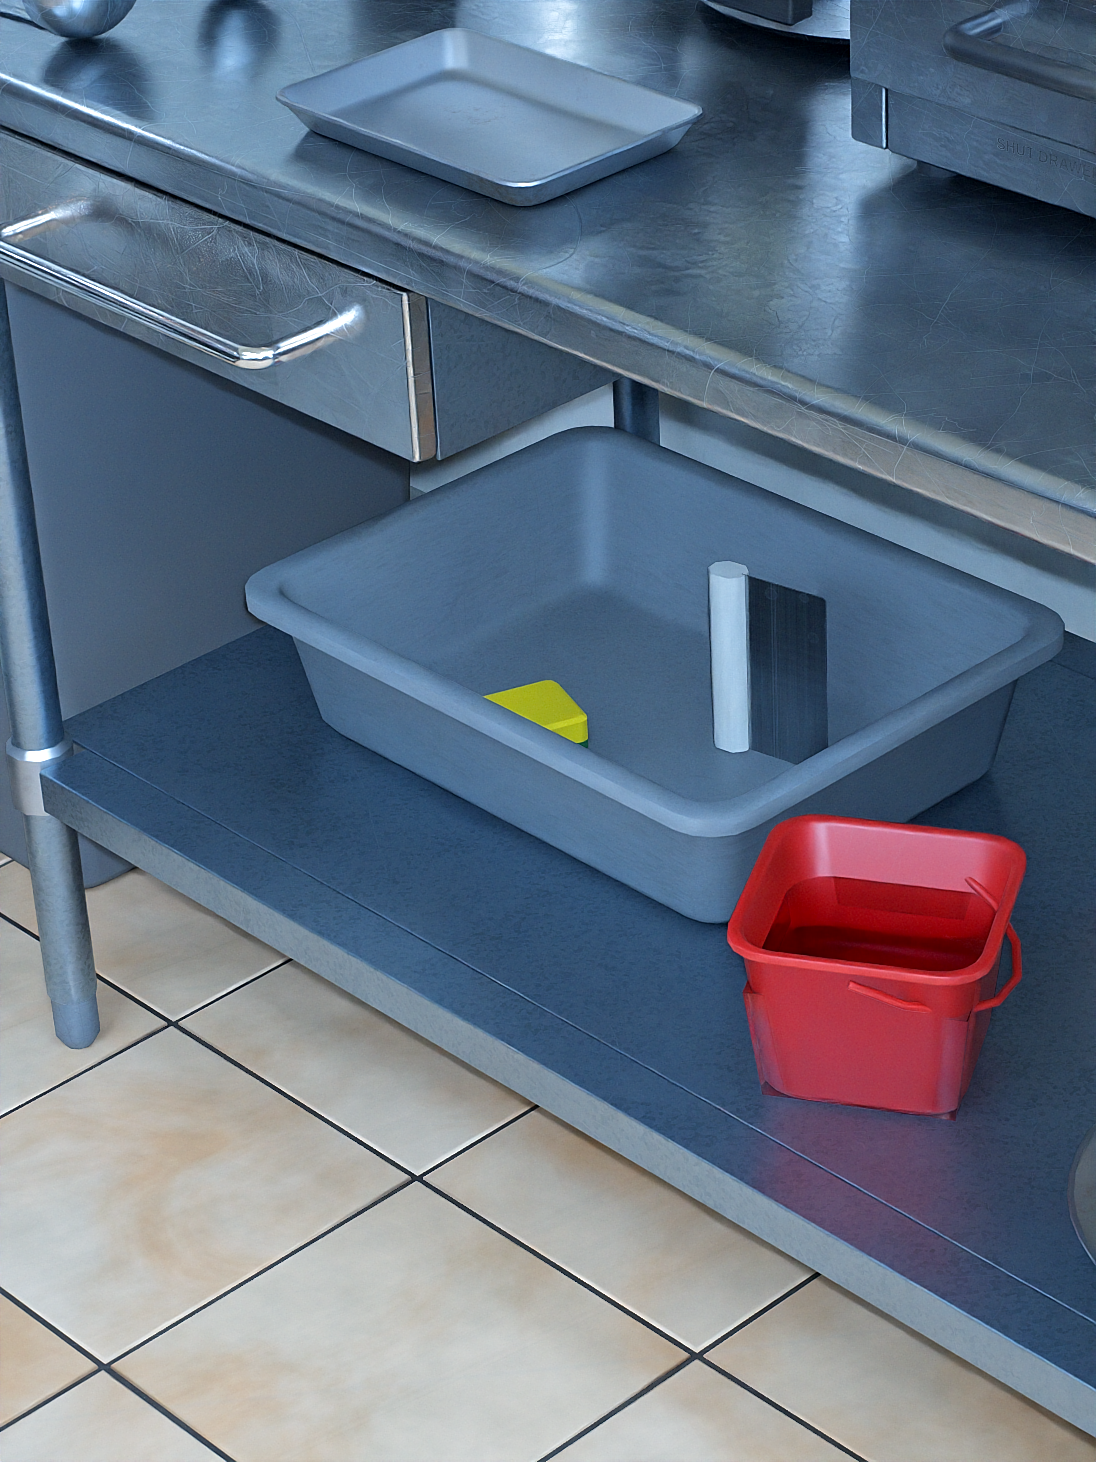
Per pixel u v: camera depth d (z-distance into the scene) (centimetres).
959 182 225.1
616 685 296.2
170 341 248.6
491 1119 294.6
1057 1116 245.2
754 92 239.5
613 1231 281.8
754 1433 261.6
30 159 252.7
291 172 231.5
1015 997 257.1
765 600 278.8
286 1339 272.7
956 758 276.3
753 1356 268.7
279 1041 305.2
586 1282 277.2
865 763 262.9
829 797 265.9
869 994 238.7
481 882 272.9
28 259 248.2
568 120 236.6
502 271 217.6
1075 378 200.9
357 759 288.8
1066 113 209.8
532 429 350.7
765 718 284.1
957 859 251.8
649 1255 279.1
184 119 240.1
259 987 312.1
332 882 273.8
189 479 313.9
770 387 203.6
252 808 283.3
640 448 304.6
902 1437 260.5
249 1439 263.6
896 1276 232.2
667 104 232.8
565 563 308.4
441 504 298.1
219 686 299.6
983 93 213.9
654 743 288.2
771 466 327.3
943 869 252.5
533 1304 274.8
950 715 268.1
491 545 302.5
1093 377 200.9
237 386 313.6
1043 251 215.6
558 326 215.1
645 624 304.5
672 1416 263.5
